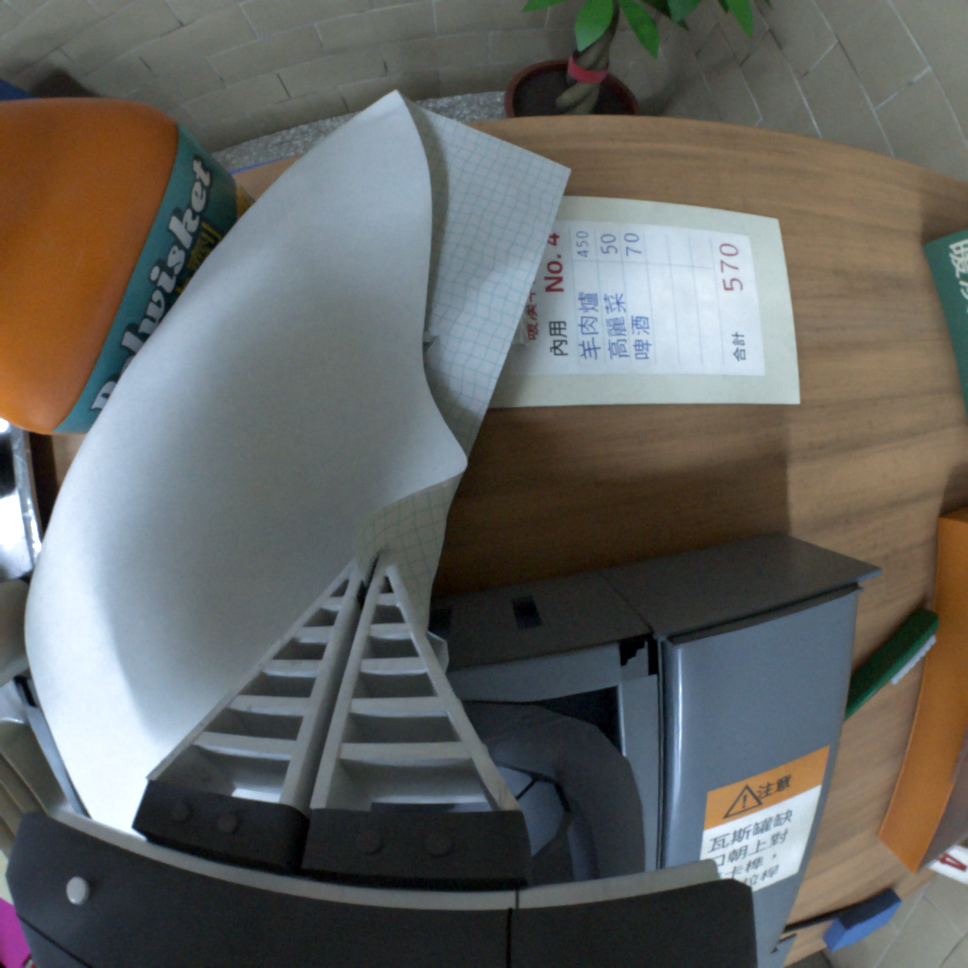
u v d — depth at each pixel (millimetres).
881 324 214
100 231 88
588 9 365
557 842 118
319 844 65
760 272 207
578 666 134
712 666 130
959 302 197
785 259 209
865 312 213
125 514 108
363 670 101
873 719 236
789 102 441
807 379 215
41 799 164
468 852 63
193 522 119
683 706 132
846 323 213
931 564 228
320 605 122
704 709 131
